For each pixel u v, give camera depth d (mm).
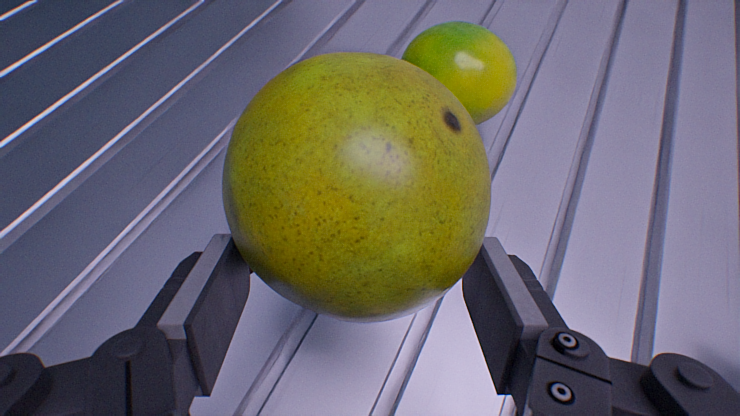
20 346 191
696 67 346
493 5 392
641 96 319
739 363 209
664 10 392
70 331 193
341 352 197
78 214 226
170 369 65
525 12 371
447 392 191
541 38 371
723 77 341
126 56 300
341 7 353
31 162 242
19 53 291
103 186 237
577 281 228
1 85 273
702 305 226
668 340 213
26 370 64
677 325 218
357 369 193
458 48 227
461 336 206
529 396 63
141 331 72
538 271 229
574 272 230
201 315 81
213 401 181
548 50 342
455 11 363
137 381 63
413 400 188
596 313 218
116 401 60
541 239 241
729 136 302
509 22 360
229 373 188
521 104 321
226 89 288
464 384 193
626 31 367
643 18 381
